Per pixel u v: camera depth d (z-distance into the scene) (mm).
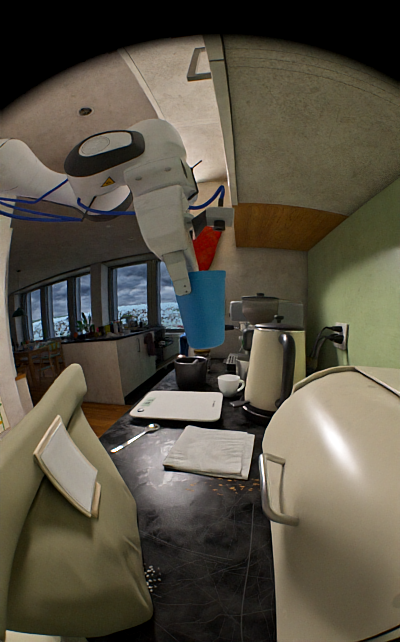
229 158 274
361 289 499
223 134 198
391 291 364
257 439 423
